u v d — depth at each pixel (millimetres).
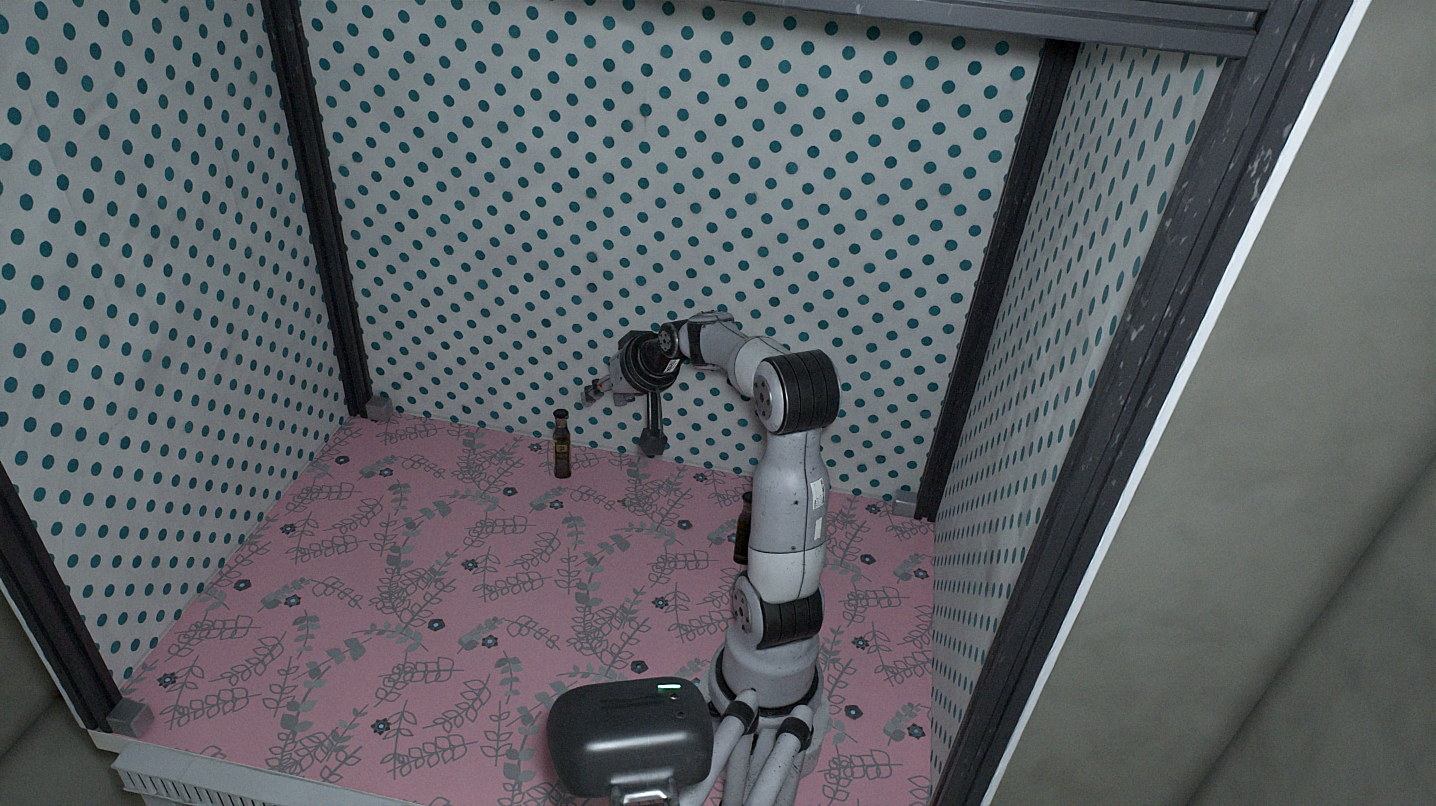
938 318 1185
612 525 1305
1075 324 756
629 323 1283
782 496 823
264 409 1233
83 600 981
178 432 1077
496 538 1272
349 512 1294
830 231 1145
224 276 1108
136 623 1066
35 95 824
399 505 1310
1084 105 873
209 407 1123
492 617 1168
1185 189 476
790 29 1017
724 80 1063
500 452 1410
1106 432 547
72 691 976
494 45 1092
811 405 779
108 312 945
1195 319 496
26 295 849
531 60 1093
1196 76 579
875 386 1264
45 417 892
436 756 1017
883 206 1113
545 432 1432
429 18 1089
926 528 1339
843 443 1332
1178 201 480
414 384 1427
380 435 1424
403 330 1369
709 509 1342
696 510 1338
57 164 857
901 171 1084
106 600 1013
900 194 1100
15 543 847
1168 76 635
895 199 1105
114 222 933
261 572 1202
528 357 1353
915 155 1070
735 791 826
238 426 1185
